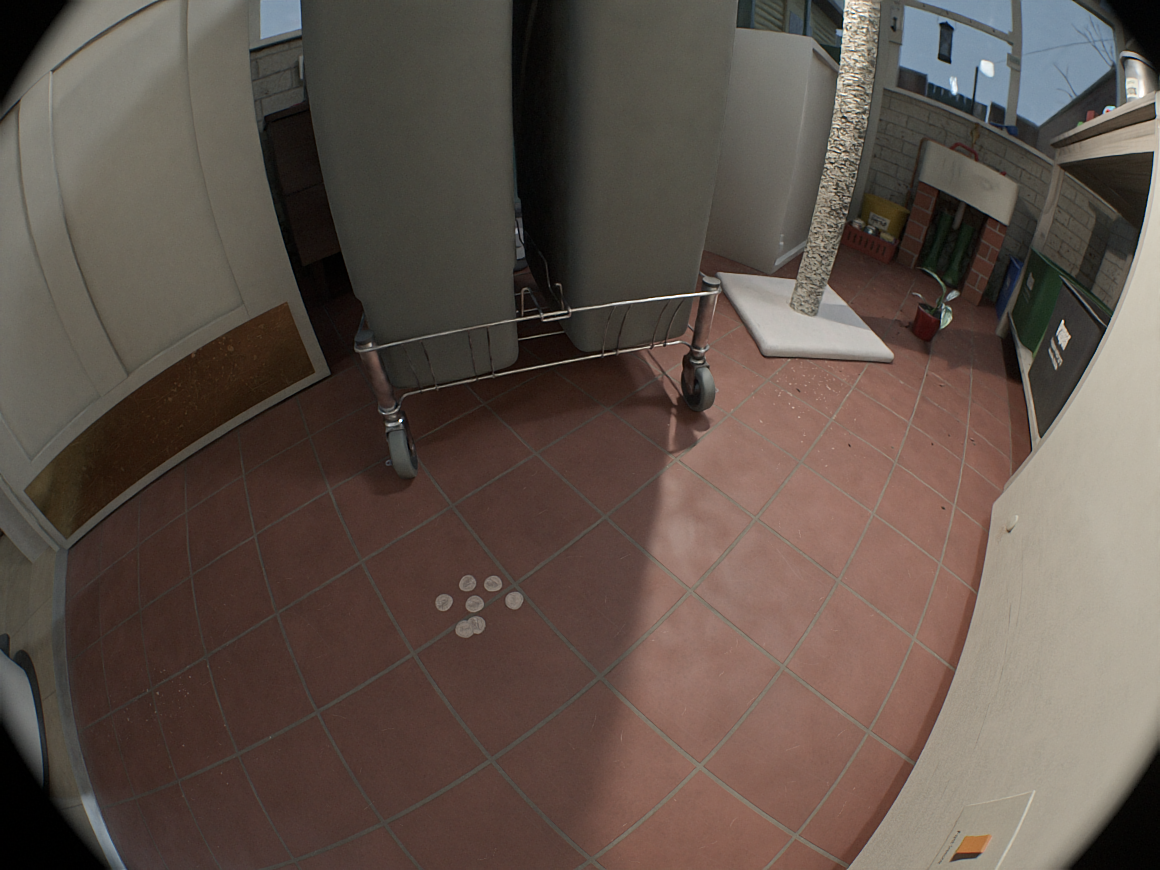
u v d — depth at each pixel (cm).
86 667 19.2
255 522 49.4
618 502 56.1
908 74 288.2
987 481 56.1
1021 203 100.2
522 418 68.0
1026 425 68.5
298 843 18.0
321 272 97.6
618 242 49.6
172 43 18.2
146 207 32.1
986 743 15.4
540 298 99.3
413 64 27.3
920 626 38.8
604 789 29.2
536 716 35.1
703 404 65.4
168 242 38.6
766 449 63.6
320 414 67.7
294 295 61.5
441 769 29.6
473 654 39.9
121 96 16.5
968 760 15.9
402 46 25.5
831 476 59.1
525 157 62.7
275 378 66.0
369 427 65.6
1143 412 12.4
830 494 56.5
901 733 28.7
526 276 109.2
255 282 54.4
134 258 34.3
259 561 44.7
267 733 27.6
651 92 36.4
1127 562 9.6
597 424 67.3
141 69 16.5
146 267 37.0
